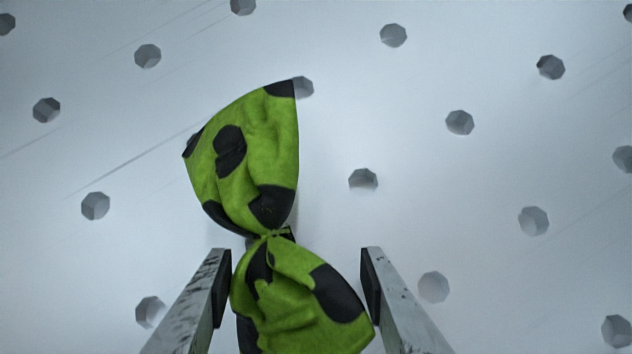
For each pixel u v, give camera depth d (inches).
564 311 7.44
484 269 7.62
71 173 8.12
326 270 6.25
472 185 7.98
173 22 8.84
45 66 8.65
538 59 8.55
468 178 8.01
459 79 8.47
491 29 8.72
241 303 6.58
